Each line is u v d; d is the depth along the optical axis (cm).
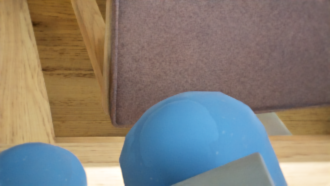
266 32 76.9
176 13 72.1
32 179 12.4
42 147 13.2
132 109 78.7
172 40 74.1
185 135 8.4
